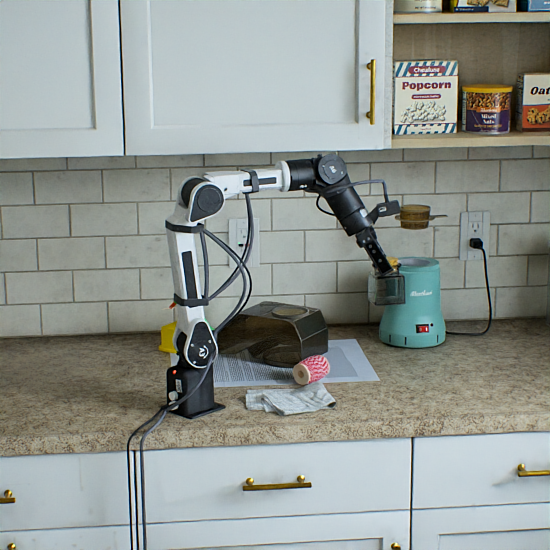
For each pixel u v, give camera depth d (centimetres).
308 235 285.4
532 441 235.4
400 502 235.5
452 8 256.8
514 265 292.4
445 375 254.7
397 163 283.5
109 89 241.3
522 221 290.0
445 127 260.6
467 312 294.0
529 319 295.0
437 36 277.4
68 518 229.3
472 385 248.3
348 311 290.8
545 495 238.4
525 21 251.8
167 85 243.1
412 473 234.9
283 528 234.3
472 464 235.2
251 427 227.9
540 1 255.8
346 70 246.0
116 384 251.1
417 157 283.6
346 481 233.3
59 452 225.1
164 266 283.7
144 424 227.4
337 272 288.4
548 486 238.0
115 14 238.0
